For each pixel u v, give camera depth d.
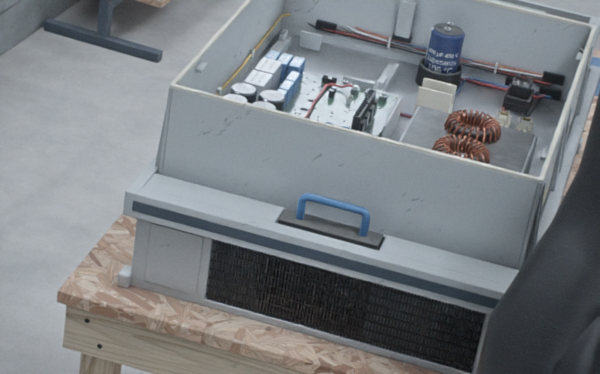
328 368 2.020
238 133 2.043
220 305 2.090
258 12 2.380
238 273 2.064
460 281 1.966
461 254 2.030
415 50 2.500
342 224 2.039
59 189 3.917
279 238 2.008
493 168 1.969
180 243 2.065
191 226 2.034
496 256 2.018
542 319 1.678
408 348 2.043
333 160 2.023
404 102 2.387
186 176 2.089
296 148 2.029
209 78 2.205
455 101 2.415
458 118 2.198
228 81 2.300
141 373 3.325
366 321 2.043
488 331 1.718
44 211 3.820
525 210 1.981
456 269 1.990
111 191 3.944
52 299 3.510
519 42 2.450
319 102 2.269
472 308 1.977
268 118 2.022
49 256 3.655
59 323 3.436
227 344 2.046
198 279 2.083
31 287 3.538
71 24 4.672
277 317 2.079
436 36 2.405
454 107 2.397
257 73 2.233
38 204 3.843
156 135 4.226
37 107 4.267
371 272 1.993
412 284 1.984
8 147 4.060
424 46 2.494
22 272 3.584
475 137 2.175
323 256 2.001
